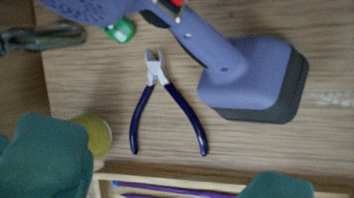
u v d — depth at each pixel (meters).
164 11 0.334
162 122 0.553
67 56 0.591
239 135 0.511
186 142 0.545
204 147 0.525
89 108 0.598
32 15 0.671
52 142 0.097
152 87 0.538
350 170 0.466
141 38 0.534
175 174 0.556
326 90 0.455
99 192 0.600
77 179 0.098
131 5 0.315
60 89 0.611
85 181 0.105
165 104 0.544
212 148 0.531
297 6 0.446
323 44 0.445
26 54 0.666
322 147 0.472
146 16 0.348
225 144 0.522
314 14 0.441
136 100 0.561
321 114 0.464
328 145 0.469
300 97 0.427
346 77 0.443
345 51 0.437
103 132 0.566
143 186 0.575
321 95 0.459
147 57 0.526
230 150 0.521
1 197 0.092
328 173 0.477
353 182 0.468
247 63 0.410
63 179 0.096
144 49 0.537
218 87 0.424
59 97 0.616
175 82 0.530
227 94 0.418
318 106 0.463
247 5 0.468
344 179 0.471
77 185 0.099
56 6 0.321
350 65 0.439
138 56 0.543
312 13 0.442
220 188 0.515
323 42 0.444
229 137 0.517
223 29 0.486
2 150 0.358
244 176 0.522
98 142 0.559
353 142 0.457
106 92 0.578
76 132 0.103
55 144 0.097
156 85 0.542
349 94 0.446
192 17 0.362
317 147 0.475
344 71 0.443
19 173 0.095
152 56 0.529
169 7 0.337
